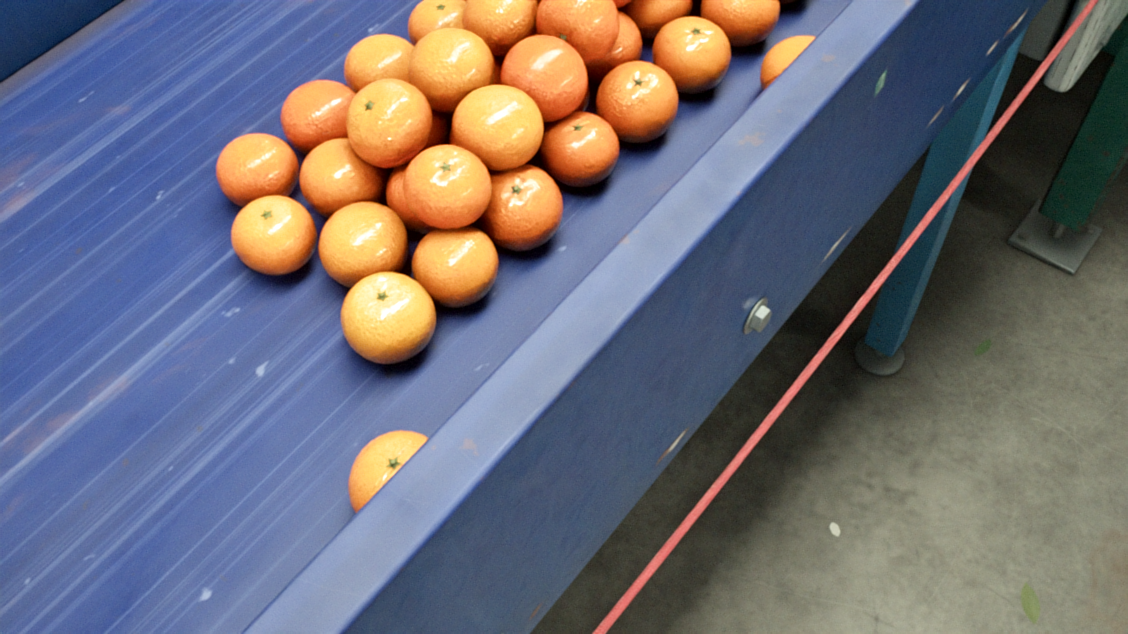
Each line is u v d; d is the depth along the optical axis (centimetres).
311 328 70.4
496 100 69.3
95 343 70.3
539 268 72.6
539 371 54.9
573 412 58.3
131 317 71.4
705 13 82.1
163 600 60.3
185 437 66.1
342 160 72.3
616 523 77.0
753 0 80.5
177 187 77.8
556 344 55.8
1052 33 126.2
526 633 72.8
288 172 74.2
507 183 70.6
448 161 67.3
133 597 60.5
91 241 75.2
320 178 72.1
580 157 73.1
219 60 85.3
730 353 78.5
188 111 82.2
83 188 78.1
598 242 73.6
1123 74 160.1
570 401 57.1
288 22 87.6
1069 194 180.5
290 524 62.6
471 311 70.7
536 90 71.9
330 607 48.3
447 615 58.6
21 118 82.4
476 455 52.3
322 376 68.3
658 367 66.4
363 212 69.7
